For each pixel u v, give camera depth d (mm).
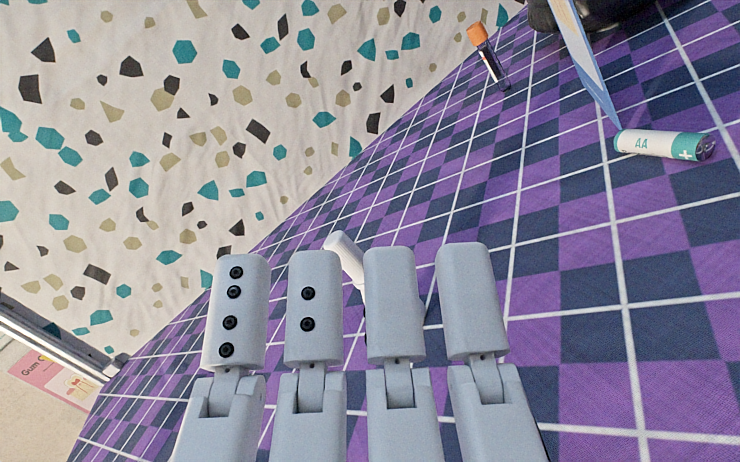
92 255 541
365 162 557
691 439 133
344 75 562
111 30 467
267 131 556
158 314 595
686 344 153
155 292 583
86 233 530
